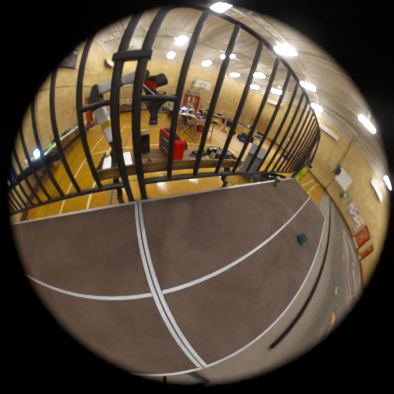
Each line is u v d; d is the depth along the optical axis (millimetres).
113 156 468
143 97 250
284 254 522
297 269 441
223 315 270
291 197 1036
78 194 357
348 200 3372
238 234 582
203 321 244
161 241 469
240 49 2675
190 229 548
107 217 459
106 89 206
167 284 342
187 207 638
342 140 2935
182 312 265
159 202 616
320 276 868
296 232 674
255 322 228
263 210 764
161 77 297
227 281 393
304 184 4038
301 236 602
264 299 322
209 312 279
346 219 3481
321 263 1154
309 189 3879
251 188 923
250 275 421
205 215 627
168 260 417
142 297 271
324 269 1022
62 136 1256
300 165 1366
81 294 139
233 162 759
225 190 818
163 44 2688
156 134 3441
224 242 534
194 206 654
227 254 490
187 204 653
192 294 332
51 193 871
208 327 222
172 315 248
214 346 139
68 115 1394
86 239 334
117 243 394
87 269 244
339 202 4407
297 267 452
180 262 423
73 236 301
